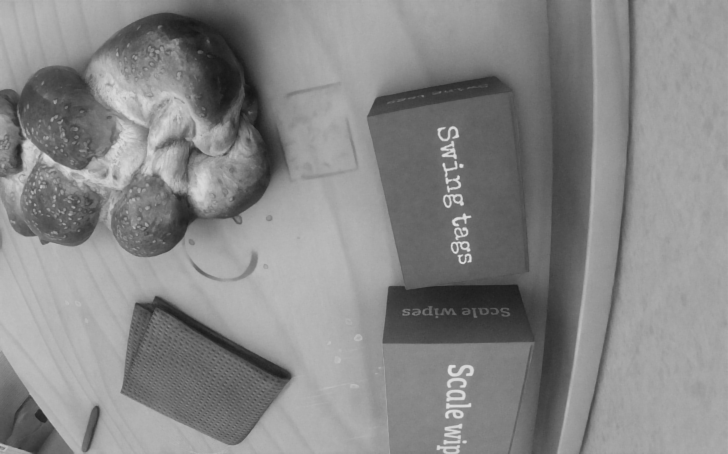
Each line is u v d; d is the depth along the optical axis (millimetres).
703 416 130
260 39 245
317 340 342
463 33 233
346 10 234
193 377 365
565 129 223
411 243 238
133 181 230
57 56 258
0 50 258
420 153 216
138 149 229
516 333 256
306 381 365
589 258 209
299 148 274
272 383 352
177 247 317
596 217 199
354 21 236
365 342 338
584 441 282
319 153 274
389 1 229
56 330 381
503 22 228
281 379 351
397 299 297
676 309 155
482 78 241
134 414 424
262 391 359
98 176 235
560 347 270
